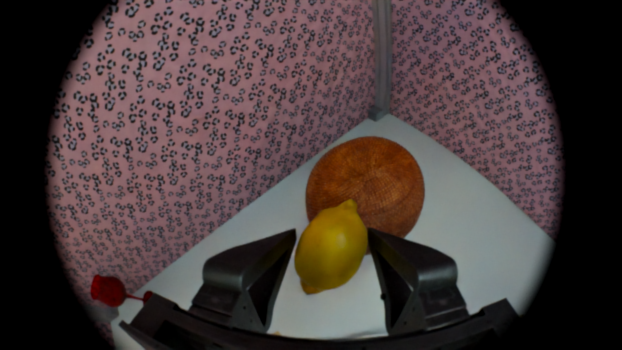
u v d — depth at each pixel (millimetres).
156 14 158
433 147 534
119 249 307
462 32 259
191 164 357
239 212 528
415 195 347
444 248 359
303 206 505
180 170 346
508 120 281
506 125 292
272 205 523
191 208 413
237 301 61
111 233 278
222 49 266
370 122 646
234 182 460
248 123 394
